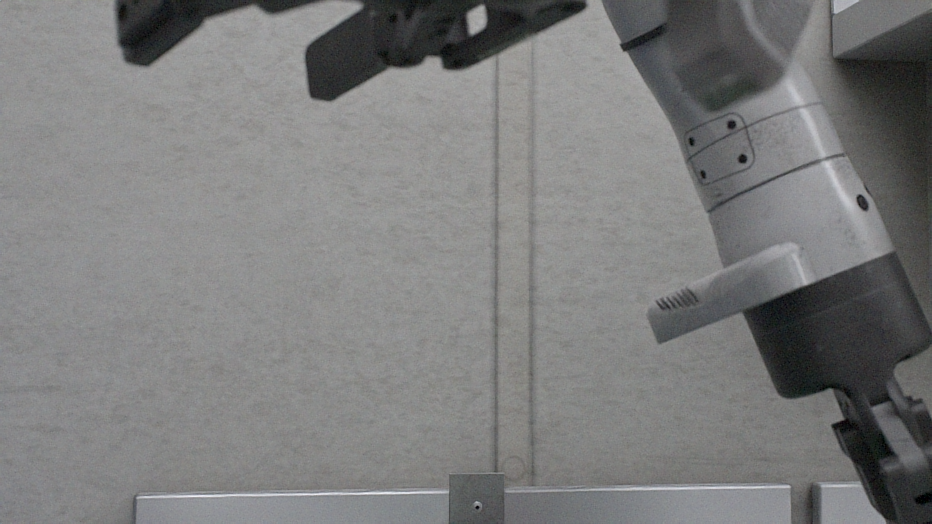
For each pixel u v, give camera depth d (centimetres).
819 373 50.5
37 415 79.9
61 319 80.4
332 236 83.3
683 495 84.2
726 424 86.6
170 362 81.3
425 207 84.3
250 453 81.7
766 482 86.8
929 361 89.0
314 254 83.0
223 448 81.5
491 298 84.6
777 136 51.3
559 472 84.7
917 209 89.5
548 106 86.0
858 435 51.3
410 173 84.3
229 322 82.0
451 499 81.6
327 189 83.4
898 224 89.3
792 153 51.2
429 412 83.6
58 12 81.5
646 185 86.7
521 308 84.9
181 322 81.5
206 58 82.7
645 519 83.7
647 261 86.4
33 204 80.6
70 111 81.2
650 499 83.9
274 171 83.0
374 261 83.6
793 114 51.6
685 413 86.2
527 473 84.3
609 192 86.3
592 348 85.5
